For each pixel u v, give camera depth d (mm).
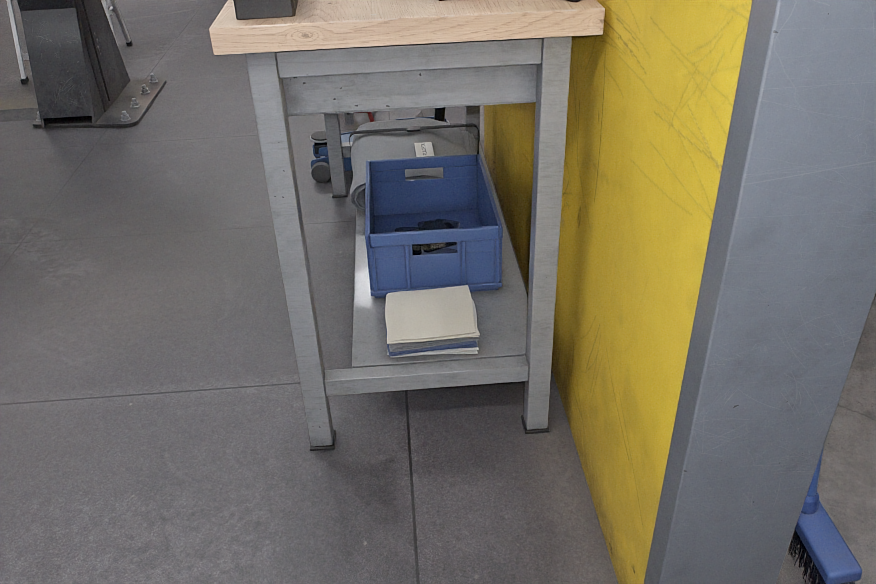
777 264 771
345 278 2160
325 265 2221
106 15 3403
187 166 2839
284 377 1805
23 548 1411
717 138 792
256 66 1161
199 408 1722
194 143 3023
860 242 764
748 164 706
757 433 902
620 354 1211
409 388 1540
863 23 641
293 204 1292
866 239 763
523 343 1595
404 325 1579
